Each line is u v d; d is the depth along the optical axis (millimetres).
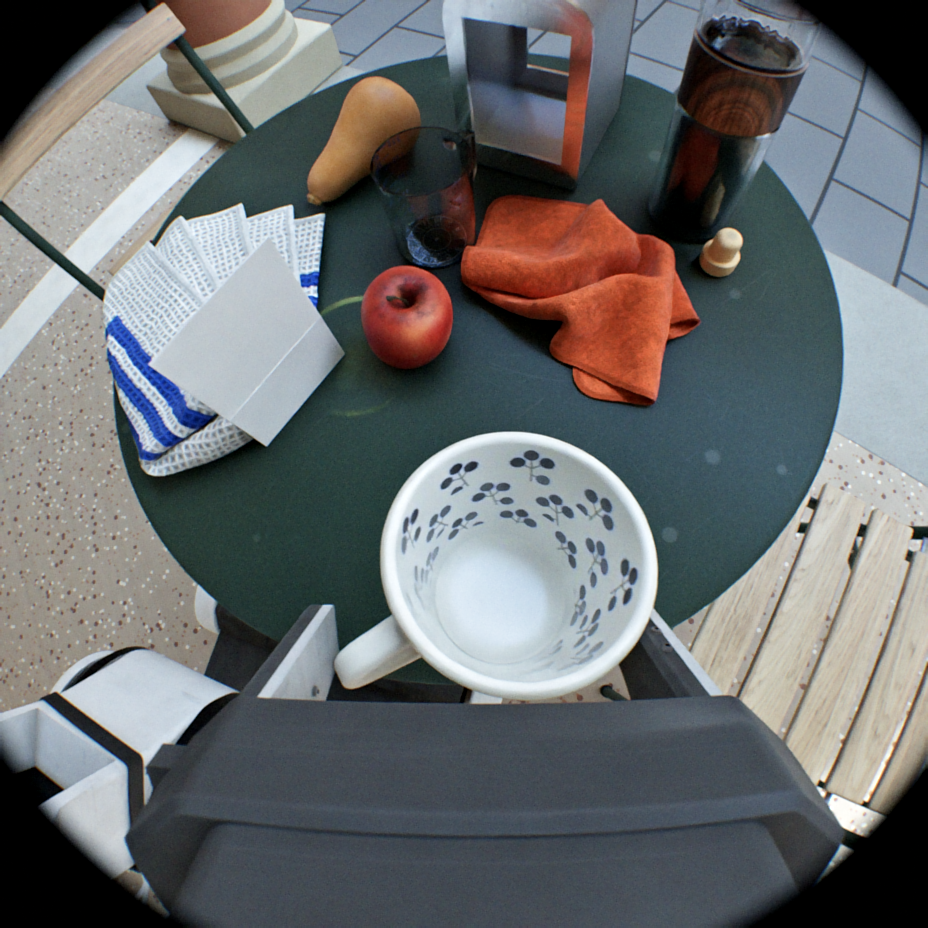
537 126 417
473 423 335
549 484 167
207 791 63
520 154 381
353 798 64
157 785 81
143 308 373
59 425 1230
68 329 1337
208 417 322
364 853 58
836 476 997
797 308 341
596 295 317
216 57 1293
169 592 1054
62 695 332
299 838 59
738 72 236
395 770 69
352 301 377
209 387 267
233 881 52
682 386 329
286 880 53
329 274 388
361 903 51
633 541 142
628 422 325
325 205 414
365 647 135
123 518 1123
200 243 394
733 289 350
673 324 341
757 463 308
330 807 62
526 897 52
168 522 333
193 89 1384
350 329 369
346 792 64
